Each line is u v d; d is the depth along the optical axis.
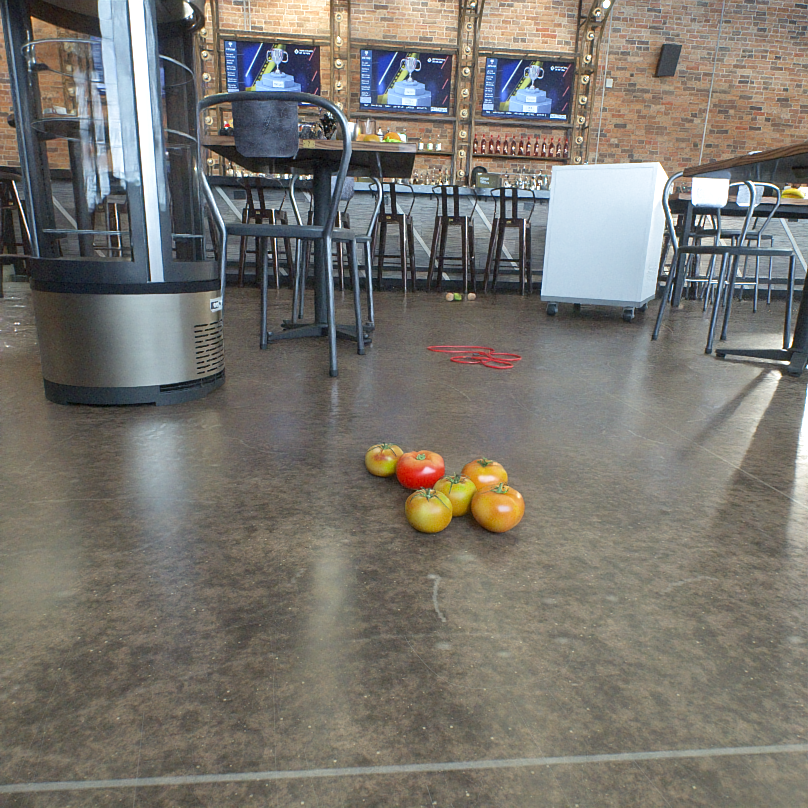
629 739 0.481
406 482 0.942
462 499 0.849
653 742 0.479
